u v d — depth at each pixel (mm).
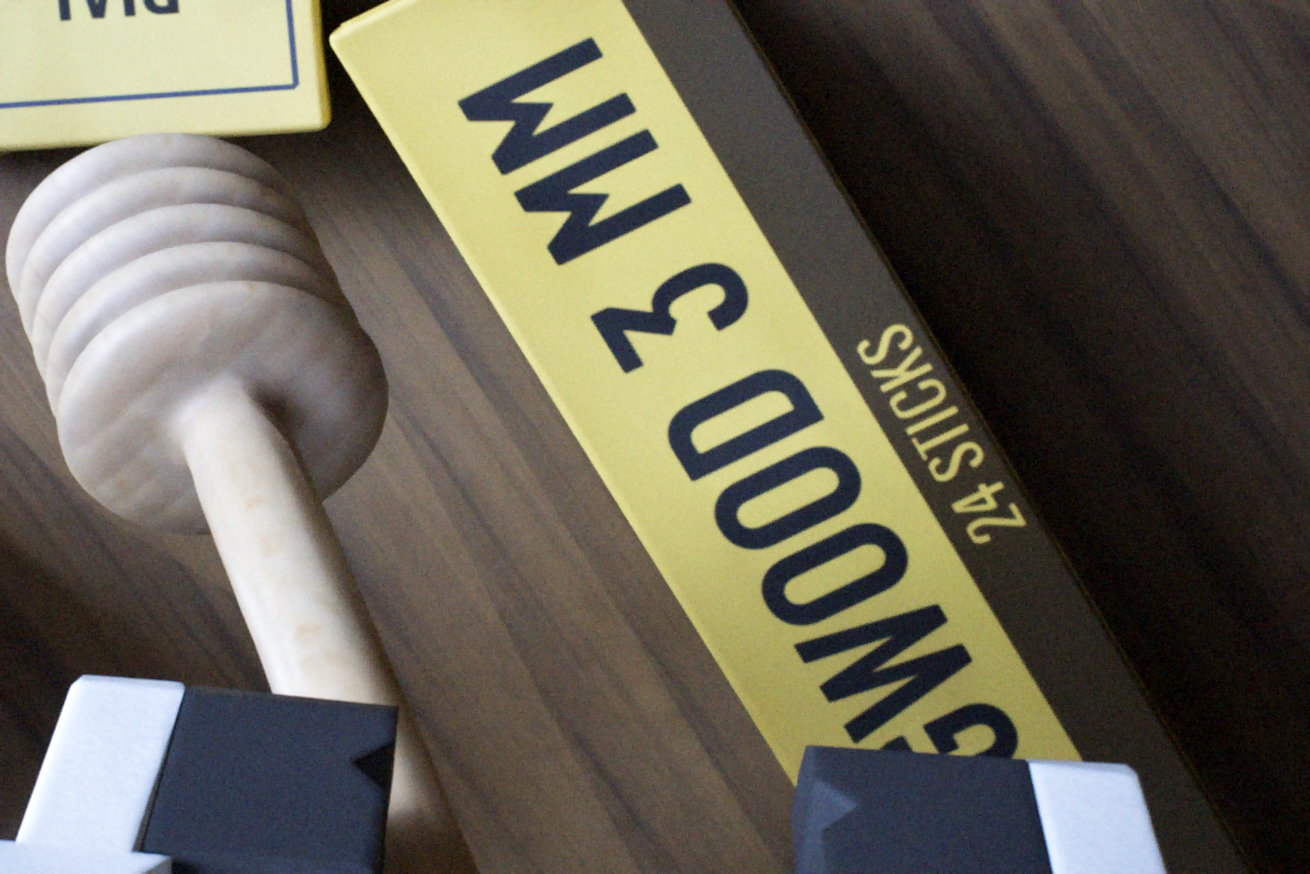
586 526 292
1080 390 292
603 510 292
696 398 256
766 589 258
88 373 187
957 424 257
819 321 255
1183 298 290
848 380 256
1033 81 287
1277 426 293
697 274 254
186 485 192
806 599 259
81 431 189
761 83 252
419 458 291
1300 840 299
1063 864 130
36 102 269
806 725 260
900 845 131
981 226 289
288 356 188
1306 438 293
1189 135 288
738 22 251
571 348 255
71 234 200
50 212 204
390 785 140
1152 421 292
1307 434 293
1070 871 130
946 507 258
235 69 269
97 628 292
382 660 166
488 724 295
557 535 292
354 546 292
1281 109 288
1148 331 291
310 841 128
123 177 204
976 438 257
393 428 290
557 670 294
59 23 268
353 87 285
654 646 294
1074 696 261
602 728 295
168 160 204
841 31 286
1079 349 291
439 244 288
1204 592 295
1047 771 138
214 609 292
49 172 285
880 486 257
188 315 186
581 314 254
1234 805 298
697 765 296
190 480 192
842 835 132
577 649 294
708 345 255
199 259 191
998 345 291
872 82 286
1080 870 130
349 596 171
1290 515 294
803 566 258
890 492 257
